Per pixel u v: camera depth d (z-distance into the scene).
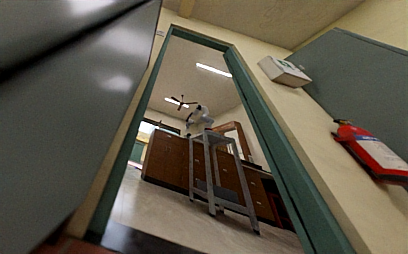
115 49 0.176
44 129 0.094
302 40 1.857
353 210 0.443
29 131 0.081
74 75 0.107
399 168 0.508
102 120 0.228
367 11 1.339
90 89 0.143
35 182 0.104
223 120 4.036
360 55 0.815
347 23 1.462
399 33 1.107
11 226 0.094
